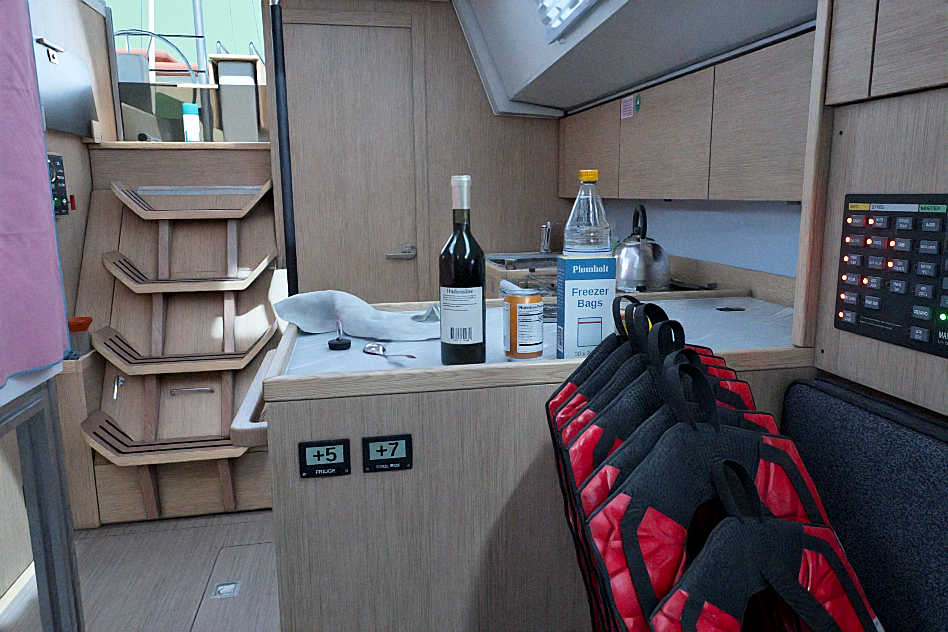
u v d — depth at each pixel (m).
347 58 2.767
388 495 1.001
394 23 2.769
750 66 1.570
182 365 2.449
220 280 2.635
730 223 1.994
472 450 1.014
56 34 2.560
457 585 1.048
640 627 0.632
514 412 1.016
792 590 0.687
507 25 2.415
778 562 0.696
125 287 2.672
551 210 3.037
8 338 0.970
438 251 2.973
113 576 2.114
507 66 2.645
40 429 1.103
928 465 0.809
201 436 2.471
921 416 0.878
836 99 0.997
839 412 0.960
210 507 2.487
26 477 1.113
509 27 2.404
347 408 0.967
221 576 2.104
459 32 2.830
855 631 0.701
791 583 0.691
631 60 1.982
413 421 0.989
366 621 1.029
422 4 2.784
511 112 2.858
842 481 0.943
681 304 1.633
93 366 2.425
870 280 0.960
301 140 2.788
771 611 0.820
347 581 1.012
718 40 1.643
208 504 2.484
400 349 1.196
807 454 1.016
